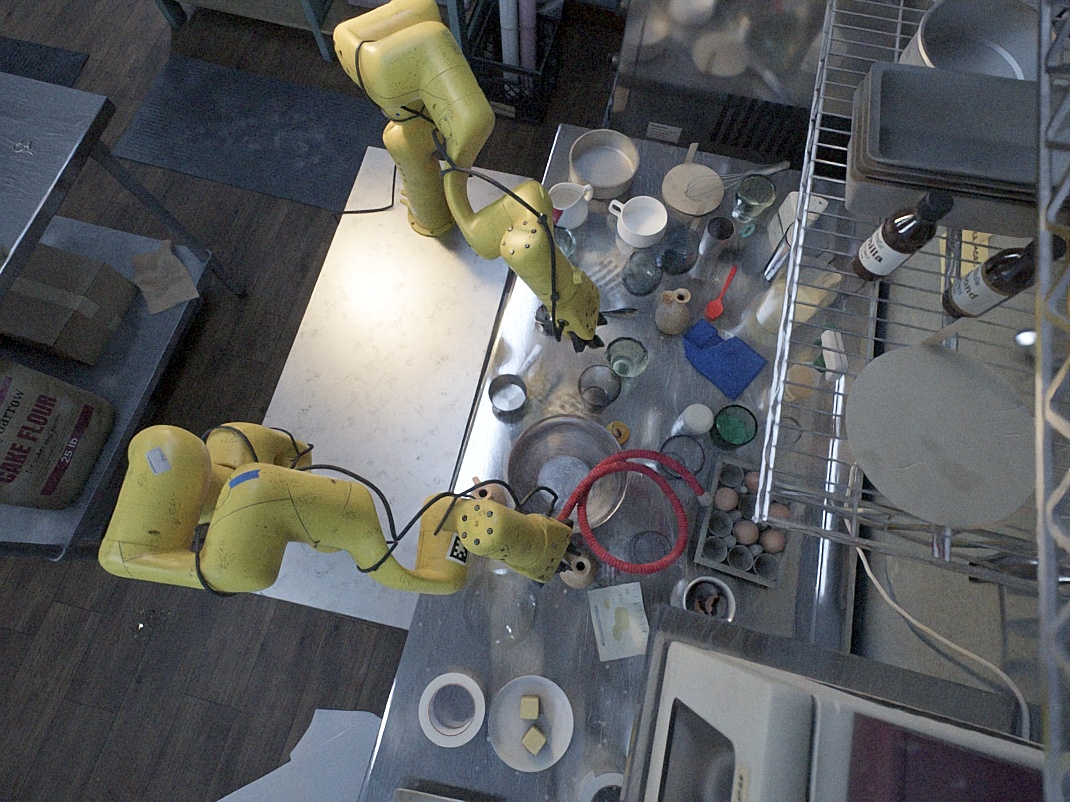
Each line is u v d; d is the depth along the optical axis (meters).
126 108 2.546
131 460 0.666
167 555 0.637
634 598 1.080
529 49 2.324
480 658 1.054
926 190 0.609
